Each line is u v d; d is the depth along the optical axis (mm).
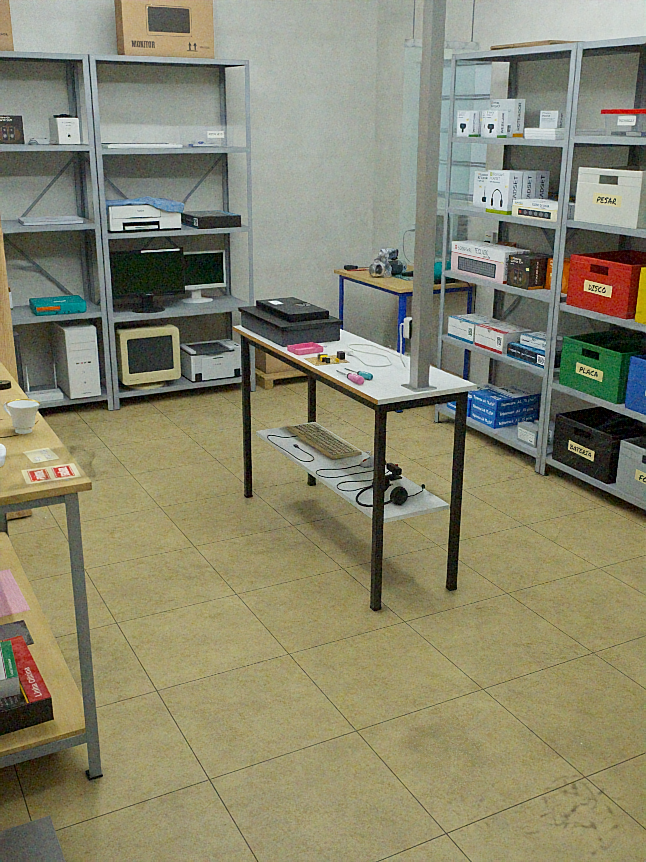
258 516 4077
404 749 2581
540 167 4869
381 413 3062
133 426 5249
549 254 4903
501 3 4957
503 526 3992
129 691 2833
